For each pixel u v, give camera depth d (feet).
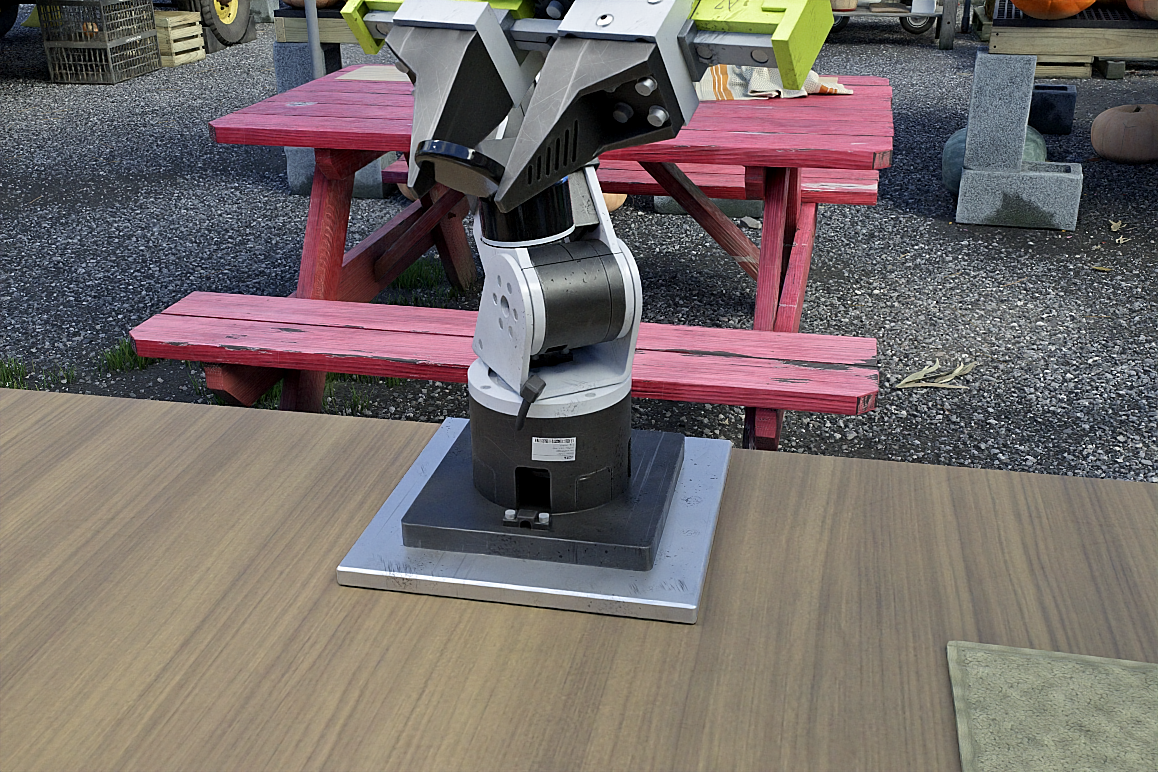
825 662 1.955
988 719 1.806
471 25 1.380
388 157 15.706
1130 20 12.947
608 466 2.233
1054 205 13.881
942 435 9.166
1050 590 2.139
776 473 2.550
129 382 10.284
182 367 10.533
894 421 9.351
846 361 7.316
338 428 2.777
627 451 2.286
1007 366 10.346
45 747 1.796
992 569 2.203
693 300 12.001
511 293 2.072
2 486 2.542
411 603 2.123
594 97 1.322
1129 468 8.649
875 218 14.559
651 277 12.639
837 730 1.805
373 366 7.486
